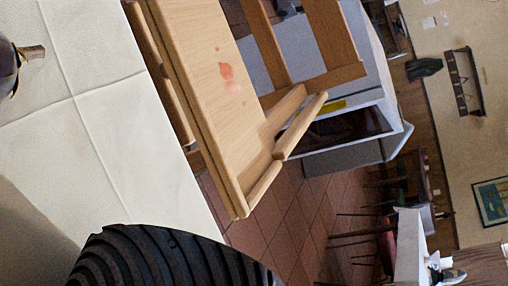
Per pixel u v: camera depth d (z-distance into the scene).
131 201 0.312
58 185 0.252
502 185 4.302
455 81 4.839
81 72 0.295
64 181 0.258
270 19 3.007
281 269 2.137
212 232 0.401
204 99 0.481
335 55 0.877
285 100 0.774
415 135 5.373
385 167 5.723
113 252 0.191
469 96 4.639
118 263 0.184
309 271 2.479
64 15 0.288
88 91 0.297
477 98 4.591
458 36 4.620
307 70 1.427
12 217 0.213
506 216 3.722
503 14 4.240
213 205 1.716
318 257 2.679
